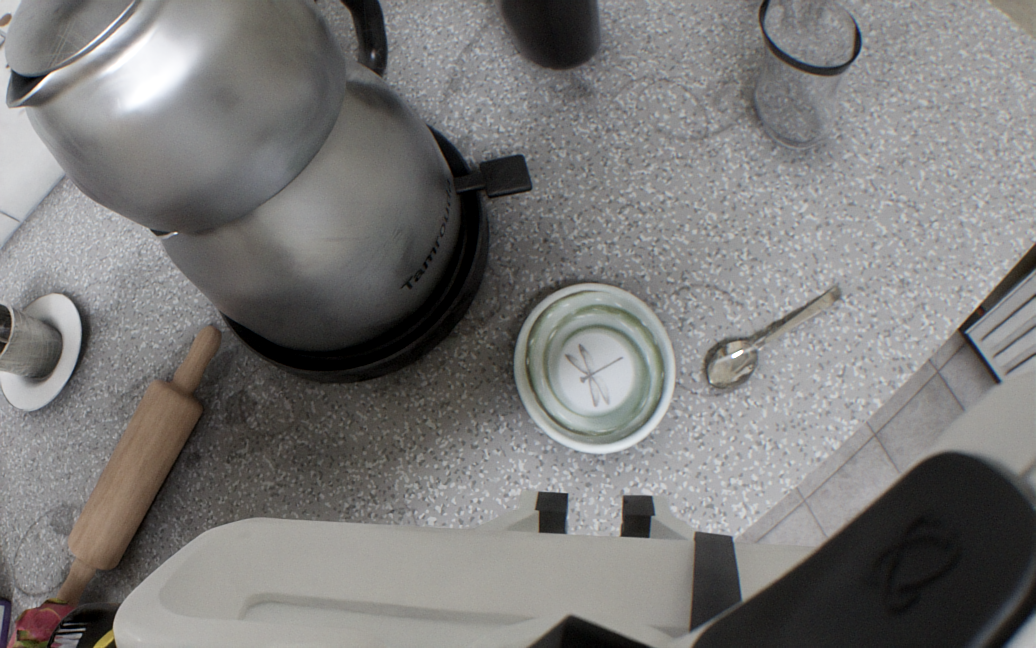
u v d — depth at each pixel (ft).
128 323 1.829
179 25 0.699
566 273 1.161
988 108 0.538
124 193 0.905
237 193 0.891
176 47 0.710
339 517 1.410
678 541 0.412
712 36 0.937
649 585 0.374
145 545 1.701
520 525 0.560
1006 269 0.559
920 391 2.273
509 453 1.210
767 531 2.890
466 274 1.221
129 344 1.817
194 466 1.643
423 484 1.309
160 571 0.516
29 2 0.747
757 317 0.915
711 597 0.296
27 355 1.851
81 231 2.001
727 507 0.939
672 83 1.007
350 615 0.451
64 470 1.902
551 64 1.153
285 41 0.747
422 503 1.306
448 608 0.416
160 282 1.781
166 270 1.774
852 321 0.789
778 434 0.885
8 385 2.035
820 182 0.816
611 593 0.380
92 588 1.788
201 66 0.723
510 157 1.115
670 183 1.024
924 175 0.662
